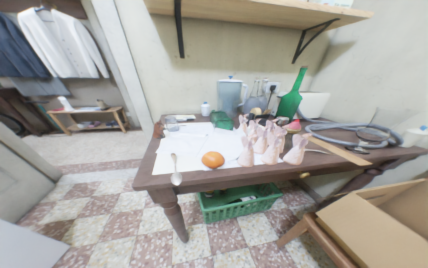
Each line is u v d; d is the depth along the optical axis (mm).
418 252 267
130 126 2354
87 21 1492
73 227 830
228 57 758
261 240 790
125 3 558
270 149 377
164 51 685
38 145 1736
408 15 533
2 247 499
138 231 818
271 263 693
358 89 713
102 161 1455
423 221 451
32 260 585
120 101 2094
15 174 870
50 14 1291
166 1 487
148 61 700
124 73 702
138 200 1019
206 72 787
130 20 592
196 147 476
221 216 915
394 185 406
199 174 350
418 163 557
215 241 779
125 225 849
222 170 367
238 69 810
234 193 1097
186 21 628
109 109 1949
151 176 339
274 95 971
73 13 1426
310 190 1083
